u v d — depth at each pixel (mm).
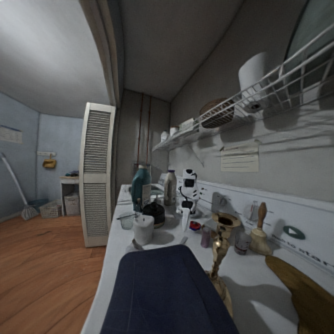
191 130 723
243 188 403
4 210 1288
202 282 93
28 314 553
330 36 179
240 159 555
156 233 325
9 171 1247
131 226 356
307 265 188
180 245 162
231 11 530
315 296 146
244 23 489
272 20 396
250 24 463
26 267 744
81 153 977
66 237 1074
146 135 1437
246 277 157
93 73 944
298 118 306
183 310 70
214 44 656
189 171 458
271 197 292
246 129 517
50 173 1787
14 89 1179
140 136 1397
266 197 307
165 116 1567
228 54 570
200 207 578
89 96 1347
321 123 271
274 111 373
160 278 98
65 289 608
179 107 1313
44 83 1037
